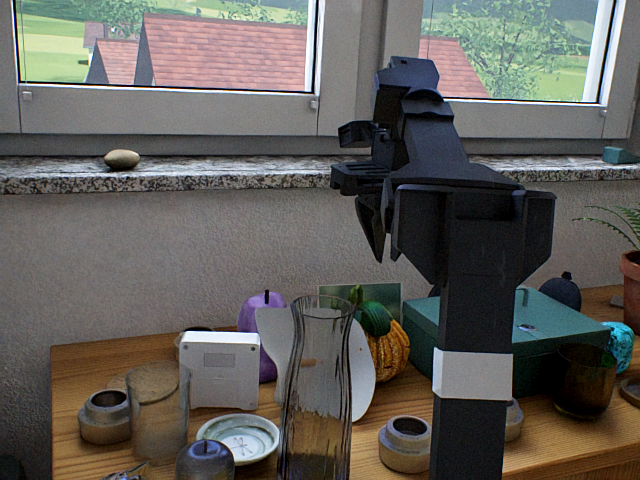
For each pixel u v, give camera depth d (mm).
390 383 933
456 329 381
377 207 719
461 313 381
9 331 955
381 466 744
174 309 1046
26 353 974
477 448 387
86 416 756
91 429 742
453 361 381
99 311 999
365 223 754
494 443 387
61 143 1035
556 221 1312
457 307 380
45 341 980
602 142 1478
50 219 933
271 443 749
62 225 942
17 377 979
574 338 921
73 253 959
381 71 640
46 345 982
